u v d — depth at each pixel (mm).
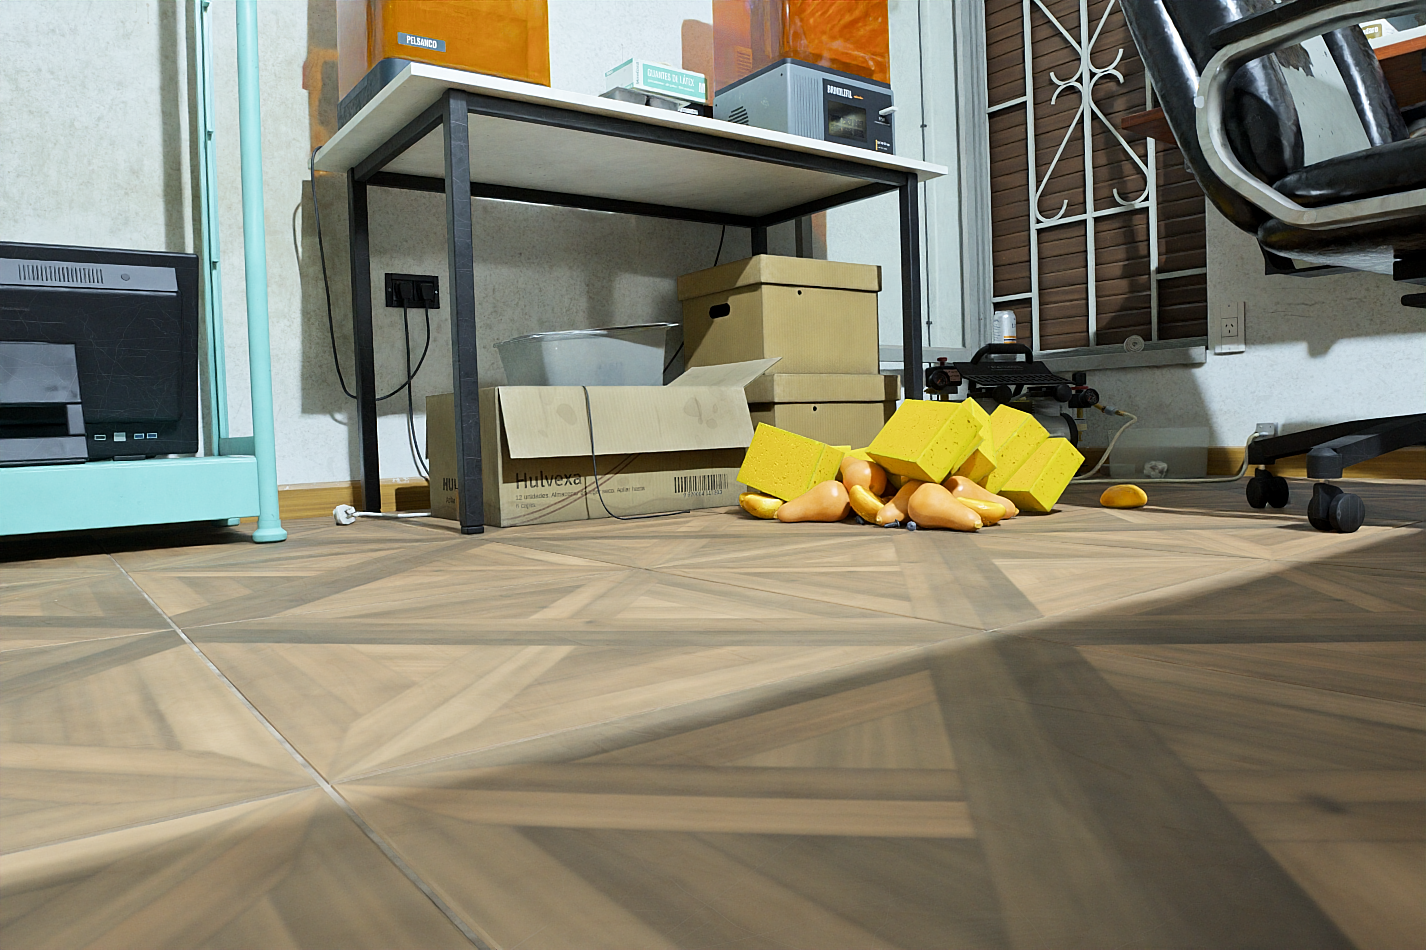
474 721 538
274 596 991
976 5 3088
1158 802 390
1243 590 843
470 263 1537
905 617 785
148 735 524
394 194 2085
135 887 340
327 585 1057
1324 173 1213
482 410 1675
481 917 316
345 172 1969
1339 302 2131
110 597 1012
